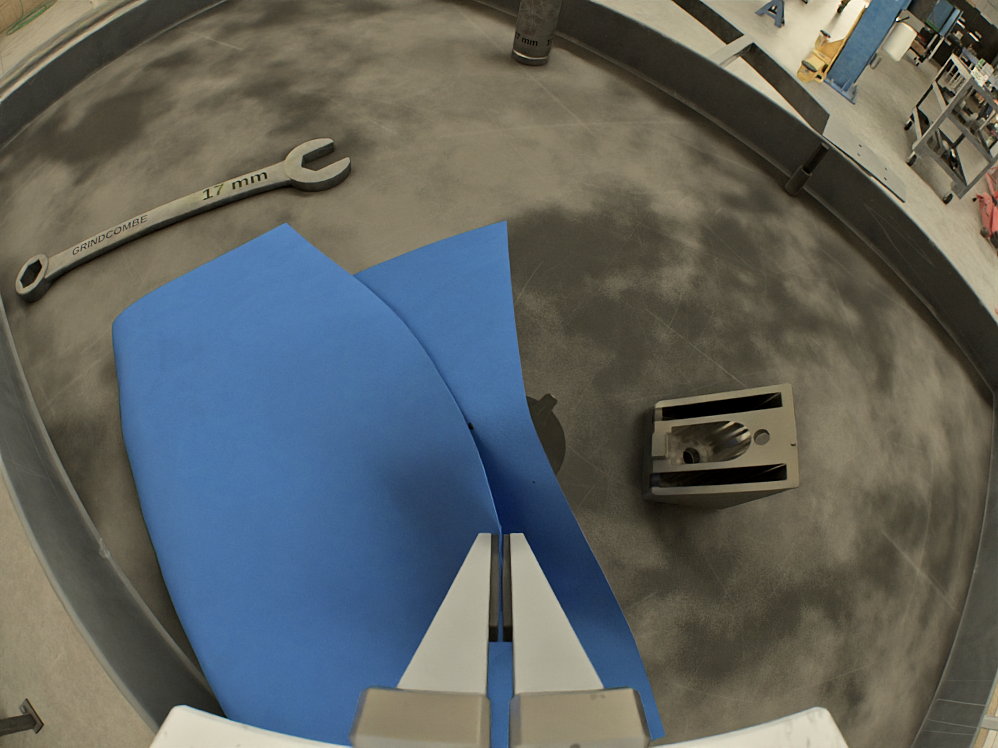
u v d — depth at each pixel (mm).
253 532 126
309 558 130
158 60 280
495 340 124
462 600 86
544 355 200
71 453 153
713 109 299
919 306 260
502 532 124
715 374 208
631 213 245
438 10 333
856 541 179
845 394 214
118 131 238
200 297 166
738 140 299
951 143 2186
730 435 166
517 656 70
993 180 2744
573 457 183
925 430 213
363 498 134
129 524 147
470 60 296
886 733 133
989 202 2067
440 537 133
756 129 286
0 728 398
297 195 223
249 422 135
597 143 268
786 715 142
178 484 126
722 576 168
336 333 144
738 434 161
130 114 247
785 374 214
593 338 207
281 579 125
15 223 198
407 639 132
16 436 128
